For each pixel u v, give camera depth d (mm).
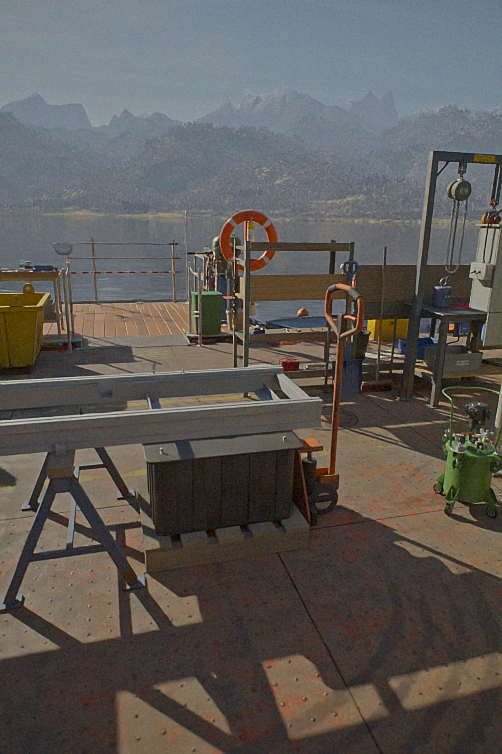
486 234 3077
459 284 4923
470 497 2809
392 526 2729
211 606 2141
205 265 8658
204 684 1783
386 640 1984
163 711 1683
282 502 2508
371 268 4631
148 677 1806
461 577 2348
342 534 2650
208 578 2307
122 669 1836
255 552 2457
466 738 1615
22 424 2030
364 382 4793
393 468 3369
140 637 1977
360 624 2063
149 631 2006
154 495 2350
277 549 2486
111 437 2149
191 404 4441
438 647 1959
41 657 1878
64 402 2598
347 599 2197
